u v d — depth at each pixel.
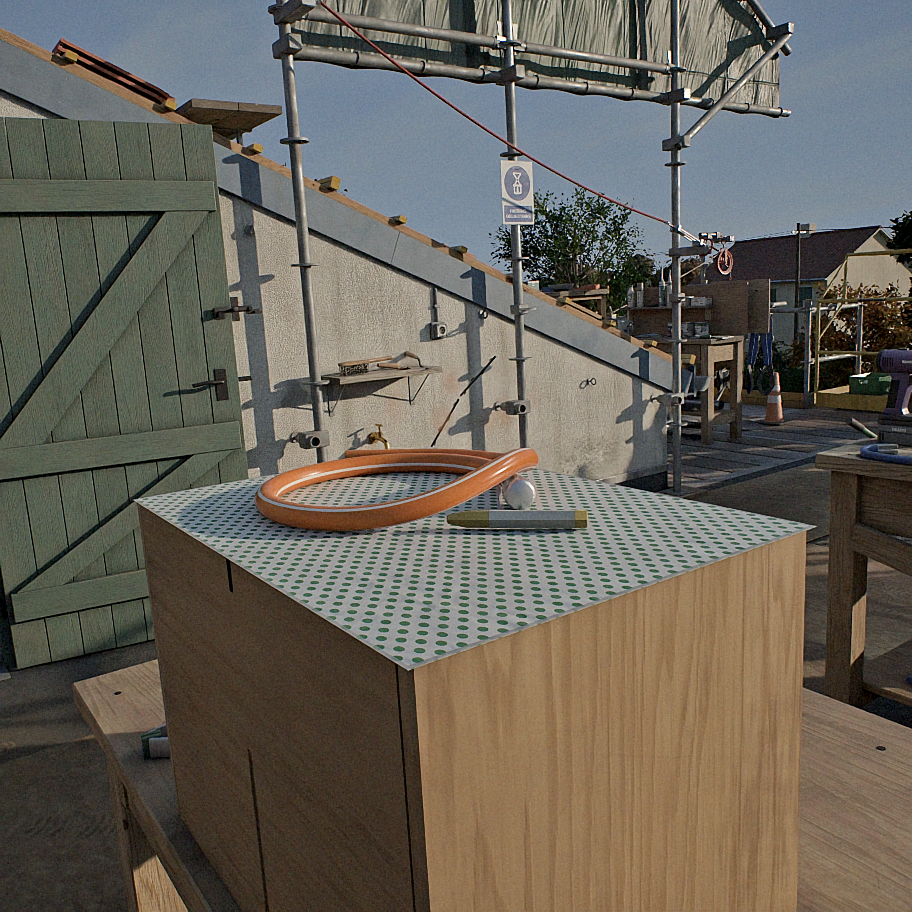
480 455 0.748
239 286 3.523
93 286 3.079
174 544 0.640
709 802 0.505
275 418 3.690
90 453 3.131
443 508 0.573
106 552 3.234
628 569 0.471
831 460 2.140
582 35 4.409
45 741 2.632
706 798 0.503
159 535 0.672
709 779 0.502
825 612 3.262
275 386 3.671
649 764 0.467
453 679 0.378
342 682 0.423
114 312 3.102
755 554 0.501
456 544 0.536
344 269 3.793
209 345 3.299
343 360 3.847
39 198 2.935
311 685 0.458
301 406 3.755
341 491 0.704
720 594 0.485
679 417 5.020
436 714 0.375
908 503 2.032
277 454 3.717
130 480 3.236
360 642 0.399
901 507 2.047
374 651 0.388
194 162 3.176
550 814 0.426
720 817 0.514
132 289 3.118
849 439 6.648
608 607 0.432
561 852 0.434
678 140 4.682
